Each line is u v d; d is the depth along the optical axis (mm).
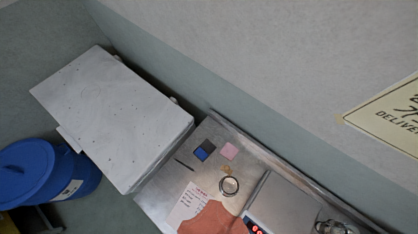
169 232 754
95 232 1515
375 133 393
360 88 341
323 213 749
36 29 1037
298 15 315
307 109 478
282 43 378
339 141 489
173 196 814
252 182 818
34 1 975
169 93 1353
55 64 1199
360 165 508
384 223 670
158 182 845
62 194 1324
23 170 1160
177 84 1061
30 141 1247
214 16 451
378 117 361
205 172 851
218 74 655
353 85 345
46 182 1137
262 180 762
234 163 861
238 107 748
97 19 1163
